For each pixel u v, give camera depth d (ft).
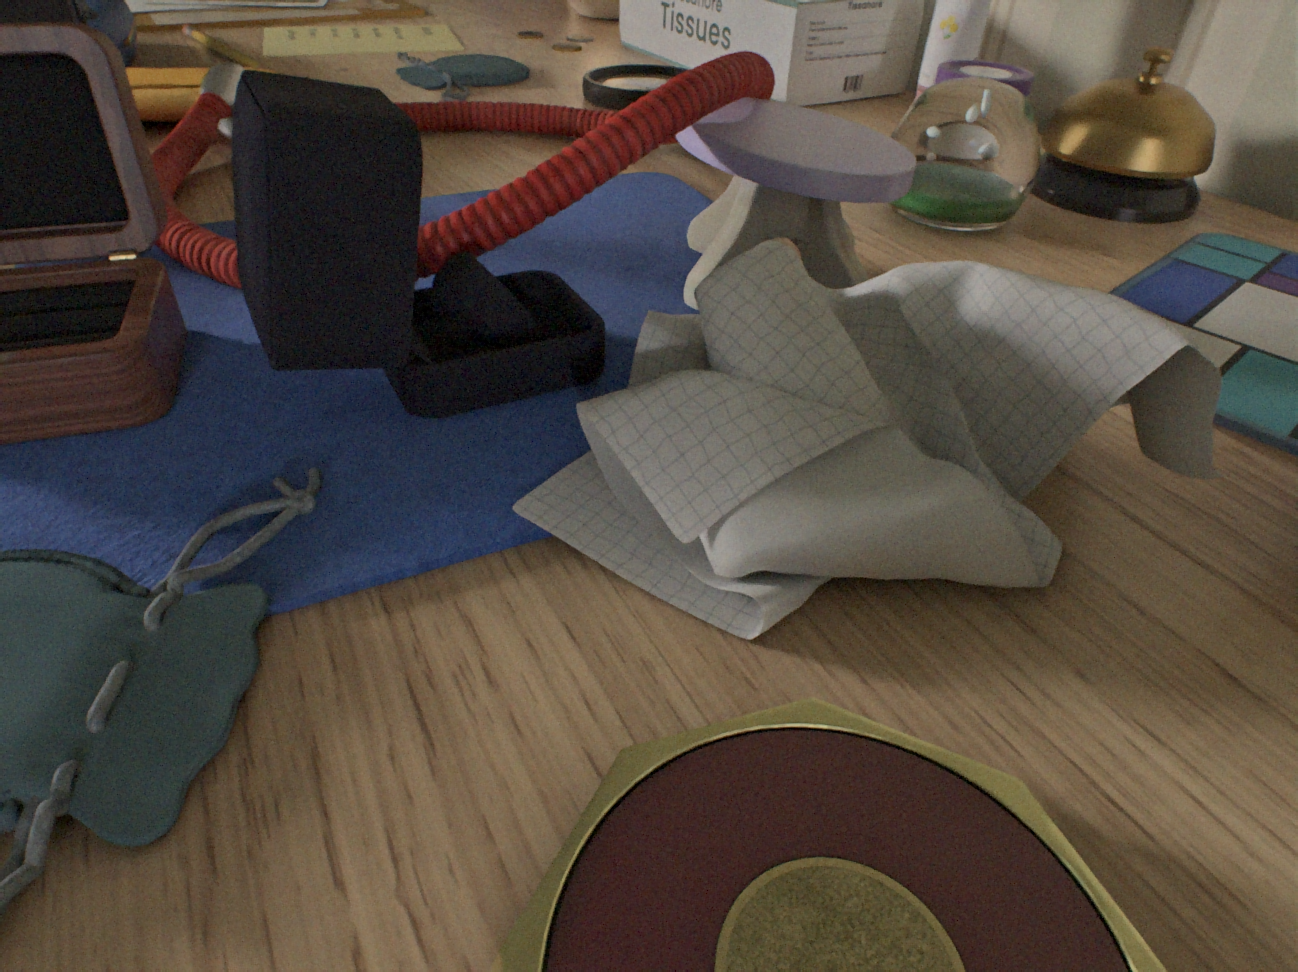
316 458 0.746
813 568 0.619
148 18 2.252
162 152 1.262
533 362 0.803
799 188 0.889
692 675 0.584
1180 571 0.689
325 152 0.613
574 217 1.232
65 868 0.461
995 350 0.697
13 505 0.681
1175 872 0.484
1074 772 0.534
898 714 0.565
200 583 0.620
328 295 0.672
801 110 1.041
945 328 0.742
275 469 0.732
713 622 0.619
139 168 0.844
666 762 0.500
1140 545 0.713
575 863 0.453
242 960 0.428
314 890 0.457
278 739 0.531
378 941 0.438
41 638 0.541
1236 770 0.540
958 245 1.232
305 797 0.500
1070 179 1.365
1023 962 0.417
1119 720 0.568
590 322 0.849
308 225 0.635
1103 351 0.623
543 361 0.807
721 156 0.931
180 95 1.518
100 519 0.672
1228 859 0.492
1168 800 0.521
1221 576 0.686
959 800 0.487
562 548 0.681
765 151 0.904
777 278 0.693
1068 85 1.725
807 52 1.756
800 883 0.445
